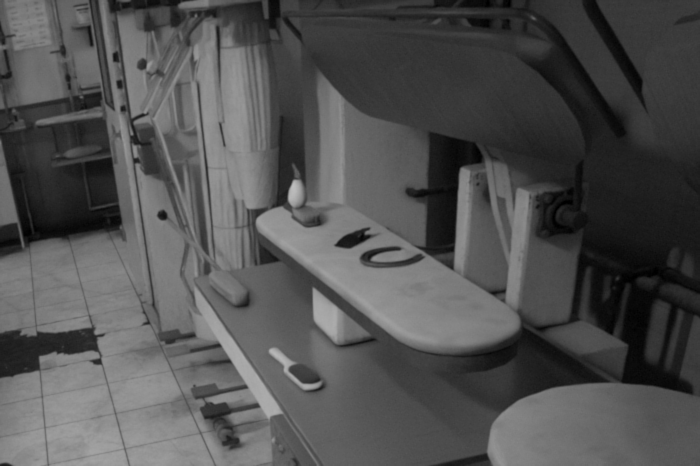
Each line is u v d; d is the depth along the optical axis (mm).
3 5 5522
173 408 3428
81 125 6042
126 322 4401
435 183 2966
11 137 5920
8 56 5703
